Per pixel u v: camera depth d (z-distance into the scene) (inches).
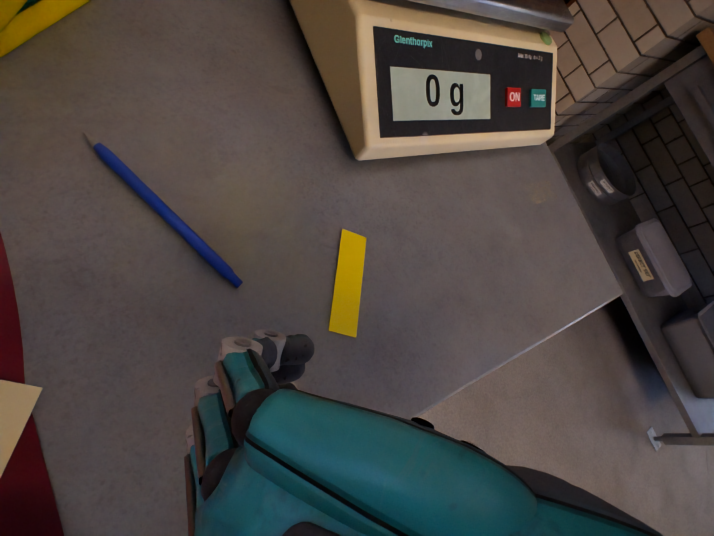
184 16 13.59
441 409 55.11
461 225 16.73
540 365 67.62
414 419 2.41
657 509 69.35
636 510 66.76
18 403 8.16
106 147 10.54
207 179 11.95
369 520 2.01
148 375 9.51
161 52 12.68
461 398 57.38
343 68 13.75
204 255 10.82
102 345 9.28
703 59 58.65
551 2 17.73
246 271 11.51
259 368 3.07
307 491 2.20
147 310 9.98
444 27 14.92
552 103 19.86
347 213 14.05
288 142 13.88
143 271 10.24
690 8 54.62
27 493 7.82
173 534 8.72
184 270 10.73
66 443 8.39
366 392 12.06
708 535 73.61
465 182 17.85
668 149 81.86
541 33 18.78
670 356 73.35
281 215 12.75
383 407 12.16
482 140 17.21
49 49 11.02
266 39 15.04
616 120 88.02
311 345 4.30
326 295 12.54
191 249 11.01
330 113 15.32
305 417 2.37
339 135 15.15
